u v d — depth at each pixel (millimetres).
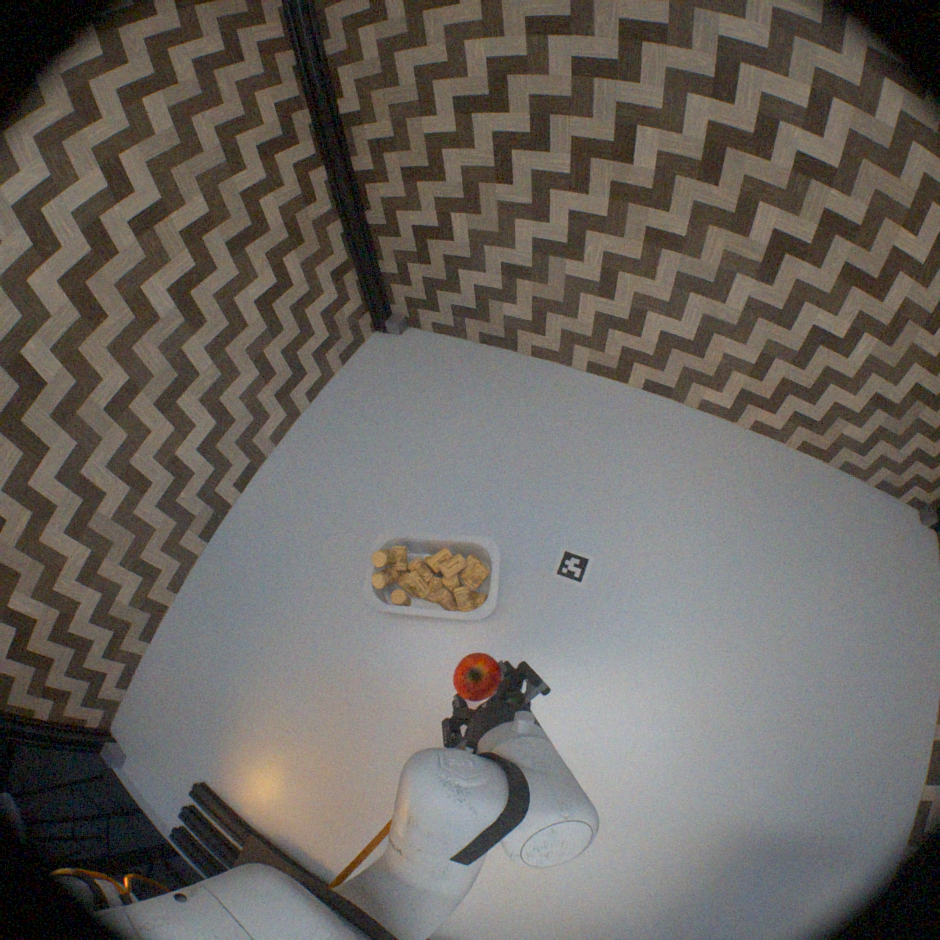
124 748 406
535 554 592
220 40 245
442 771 195
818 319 430
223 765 418
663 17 212
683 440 681
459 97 416
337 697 490
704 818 334
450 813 172
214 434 599
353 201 645
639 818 356
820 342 455
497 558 531
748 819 314
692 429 692
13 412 245
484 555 565
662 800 365
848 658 409
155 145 281
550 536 606
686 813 346
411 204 626
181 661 515
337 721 469
